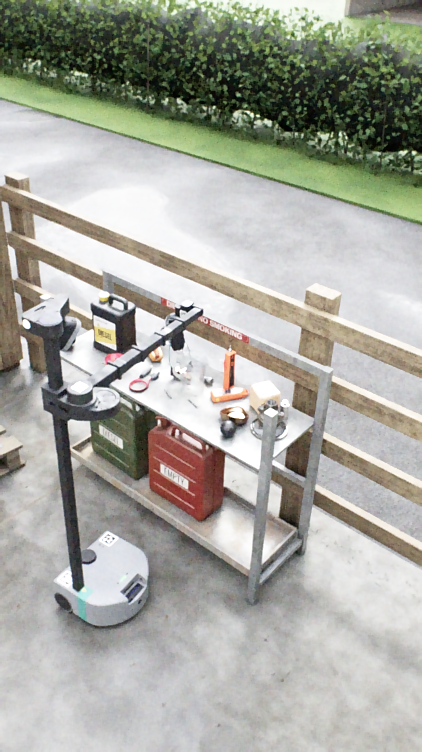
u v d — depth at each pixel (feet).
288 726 8.405
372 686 8.872
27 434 12.756
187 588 10.033
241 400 9.665
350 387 9.055
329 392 9.000
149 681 8.825
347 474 12.155
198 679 8.871
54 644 9.214
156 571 10.267
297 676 8.952
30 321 7.063
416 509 11.506
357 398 9.008
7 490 11.548
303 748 8.192
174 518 10.486
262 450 8.309
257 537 9.086
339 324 8.706
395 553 10.709
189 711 8.518
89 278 11.738
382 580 10.272
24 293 13.297
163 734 8.273
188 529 10.331
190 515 10.687
